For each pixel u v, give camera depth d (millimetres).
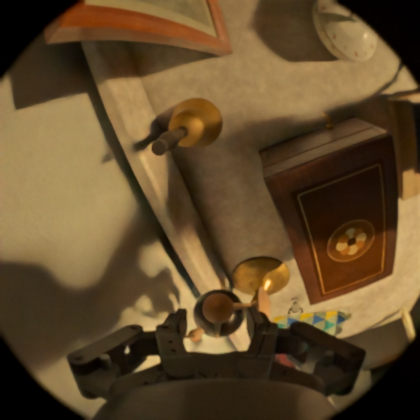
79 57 171
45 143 136
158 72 218
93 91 197
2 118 92
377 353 673
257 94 214
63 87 153
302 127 222
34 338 89
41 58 120
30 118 119
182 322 135
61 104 153
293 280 346
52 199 139
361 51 126
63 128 156
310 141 188
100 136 205
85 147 182
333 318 372
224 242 328
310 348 86
